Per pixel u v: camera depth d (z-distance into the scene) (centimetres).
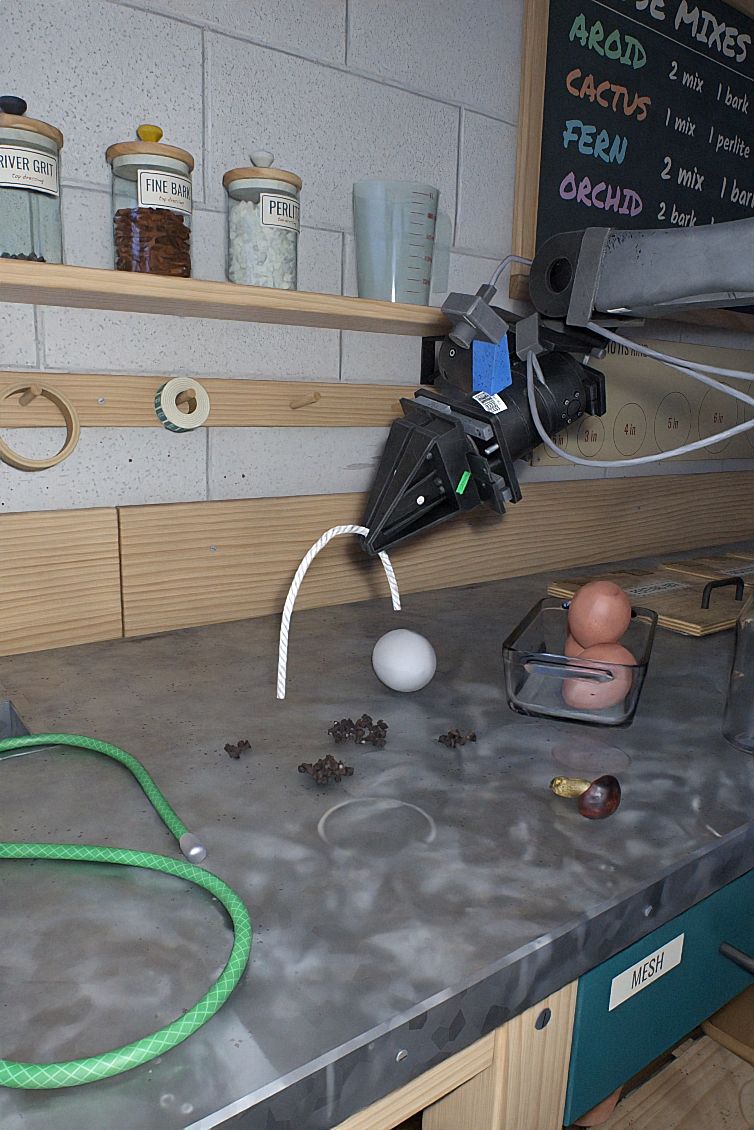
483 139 117.7
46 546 88.9
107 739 67.7
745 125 153.5
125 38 86.0
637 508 152.9
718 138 149.1
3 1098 32.6
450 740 67.9
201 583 101.2
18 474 88.1
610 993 53.0
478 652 94.1
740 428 41.7
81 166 85.9
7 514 86.2
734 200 155.7
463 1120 50.2
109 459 93.8
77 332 89.0
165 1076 34.1
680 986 59.1
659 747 68.9
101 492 94.0
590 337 60.4
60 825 53.9
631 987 54.5
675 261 47.5
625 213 137.4
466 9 111.6
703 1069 92.4
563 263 56.1
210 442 101.0
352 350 111.0
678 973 58.5
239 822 55.1
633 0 129.2
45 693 77.6
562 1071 50.9
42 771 61.6
